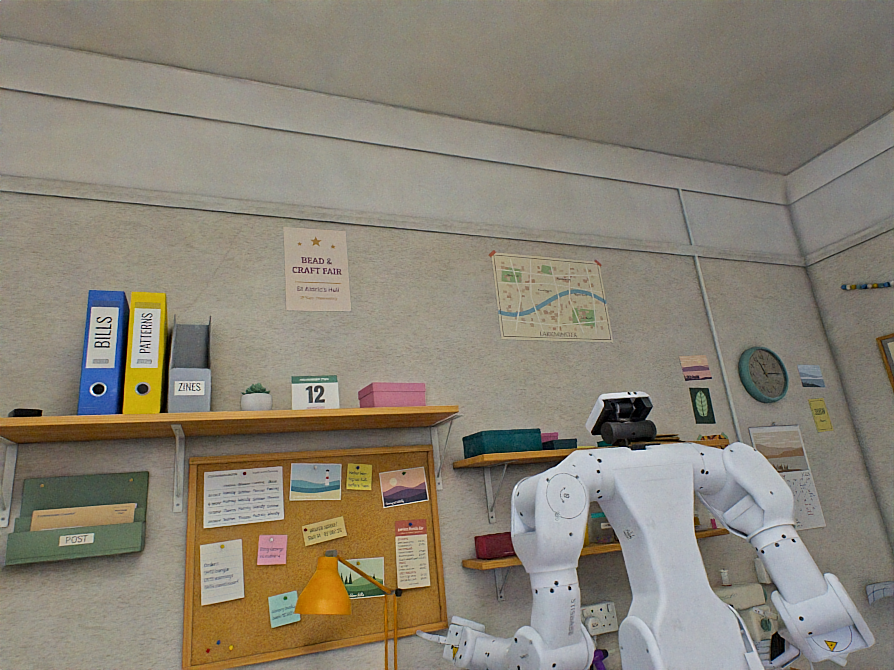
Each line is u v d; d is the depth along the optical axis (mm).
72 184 1664
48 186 1640
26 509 1402
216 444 1609
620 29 1828
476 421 1921
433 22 1734
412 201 2100
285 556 1570
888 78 2185
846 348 2632
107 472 1494
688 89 2139
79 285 1607
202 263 1751
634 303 2340
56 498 1431
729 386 2390
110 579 1427
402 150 2154
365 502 1696
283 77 1893
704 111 2276
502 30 1788
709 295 2514
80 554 1354
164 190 1778
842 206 2662
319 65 1857
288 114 1989
